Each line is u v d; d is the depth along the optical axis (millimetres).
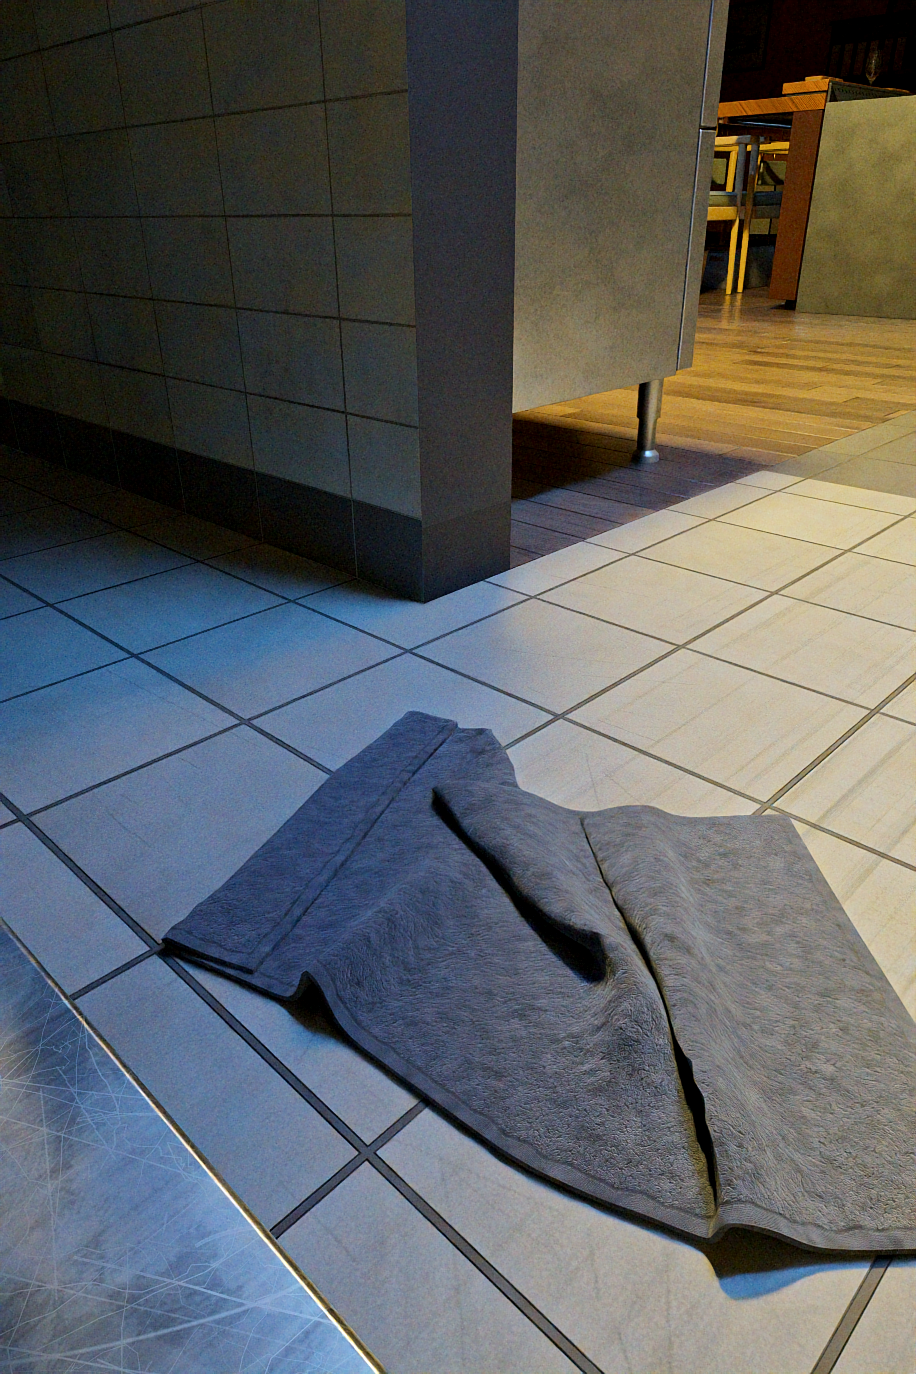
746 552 1197
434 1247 404
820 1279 390
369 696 859
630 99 1240
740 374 2426
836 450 1677
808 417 1935
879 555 1180
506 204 954
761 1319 376
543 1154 436
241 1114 465
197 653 948
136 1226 211
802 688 861
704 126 1391
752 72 8368
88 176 1252
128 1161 225
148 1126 234
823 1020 505
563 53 1129
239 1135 454
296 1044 503
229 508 1289
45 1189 219
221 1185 220
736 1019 500
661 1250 401
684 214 1408
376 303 946
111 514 1386
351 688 874
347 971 517
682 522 1313
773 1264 395
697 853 635
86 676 904
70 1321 193
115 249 1267
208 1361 186
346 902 596
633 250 1347
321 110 908
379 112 858
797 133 3535
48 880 629
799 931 566
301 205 975
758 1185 402
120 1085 245
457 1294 386
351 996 513
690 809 692
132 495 1477
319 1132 455
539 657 928
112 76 1134
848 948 553
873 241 3476
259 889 599
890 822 674
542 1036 497
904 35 7458
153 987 541
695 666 905
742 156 4235
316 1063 492
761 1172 409
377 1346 369
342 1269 396
